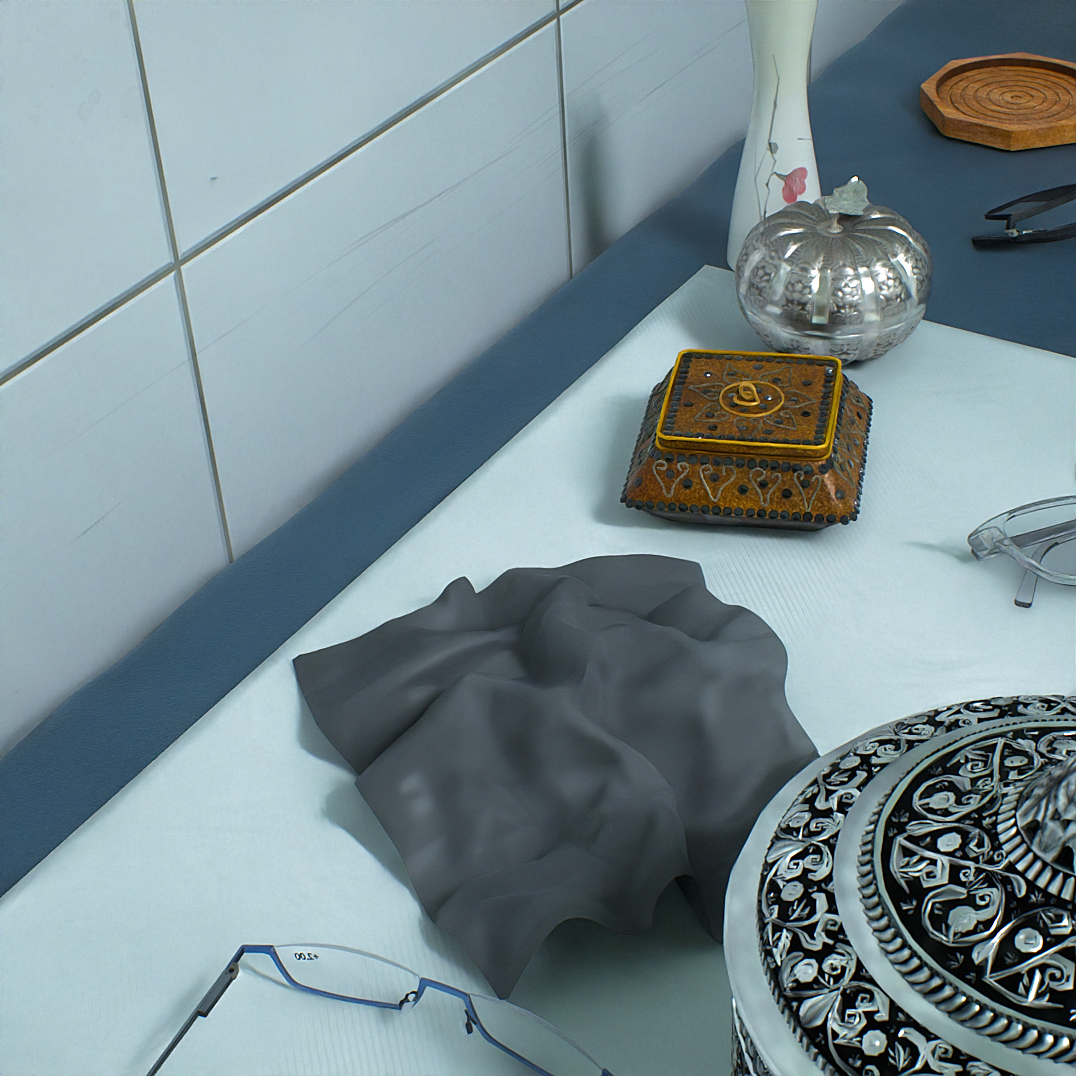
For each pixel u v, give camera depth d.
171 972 0.658
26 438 0.793
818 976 0.477
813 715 0.743
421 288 1.004
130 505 0.859
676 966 0.649
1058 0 1.290
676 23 1.152
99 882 0.693
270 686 0.772
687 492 0.821
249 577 0.837
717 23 1.195
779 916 0.497
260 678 0.777
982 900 0.474
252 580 0.835
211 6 0.813
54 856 0.704
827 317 0.897
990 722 0.541
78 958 0.665
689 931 0.661
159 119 0.806
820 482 0.810
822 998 0.474
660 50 1.145
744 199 0.990
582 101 1.086
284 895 0.683
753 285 0.912
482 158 1.018
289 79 0.869
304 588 0.828
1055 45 1.228
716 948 0.655
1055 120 1.119
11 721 0.834
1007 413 0.899
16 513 0.800
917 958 0.469
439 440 0.913
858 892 0.494
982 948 0.466
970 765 0.515
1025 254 1.018
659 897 0.674
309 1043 0.631
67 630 0.847
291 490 0.958
